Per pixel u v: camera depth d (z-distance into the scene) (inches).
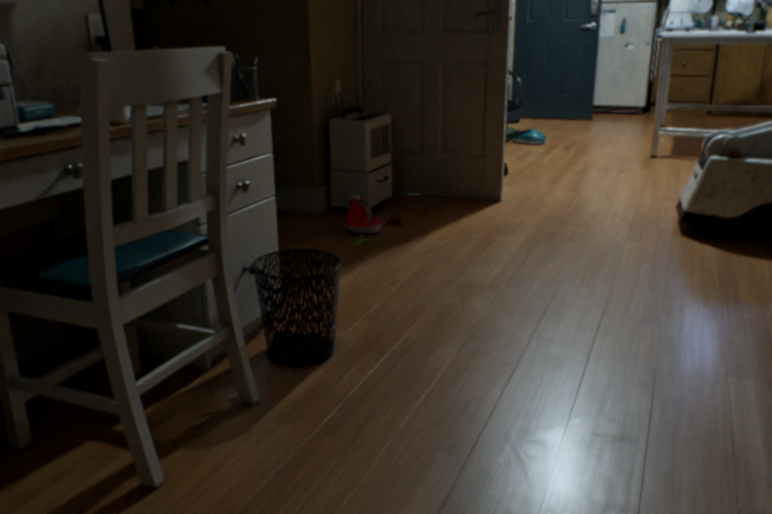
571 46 285.27
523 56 293.30
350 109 148.10
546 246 125.79
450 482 60.93
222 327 71.14
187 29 148.01
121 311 57.87
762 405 72.72
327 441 67.15
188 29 147.91
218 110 64.33
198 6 145.32
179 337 81.55
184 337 81.24
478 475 61.84
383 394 75.64
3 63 57.43
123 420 59.29
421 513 57.08
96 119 50.63
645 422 69.82
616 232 133.86
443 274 112.09
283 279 77.61
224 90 63.68
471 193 160.20
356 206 137.42
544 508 57.53
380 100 161.54
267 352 84.64
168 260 64.58
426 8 151.29
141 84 53.49
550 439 67.11
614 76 305.22
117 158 63.28
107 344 57.26
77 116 70.22
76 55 86.01
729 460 63.61
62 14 83.42
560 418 70.68
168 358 83.28
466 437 67.58
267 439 67.57
